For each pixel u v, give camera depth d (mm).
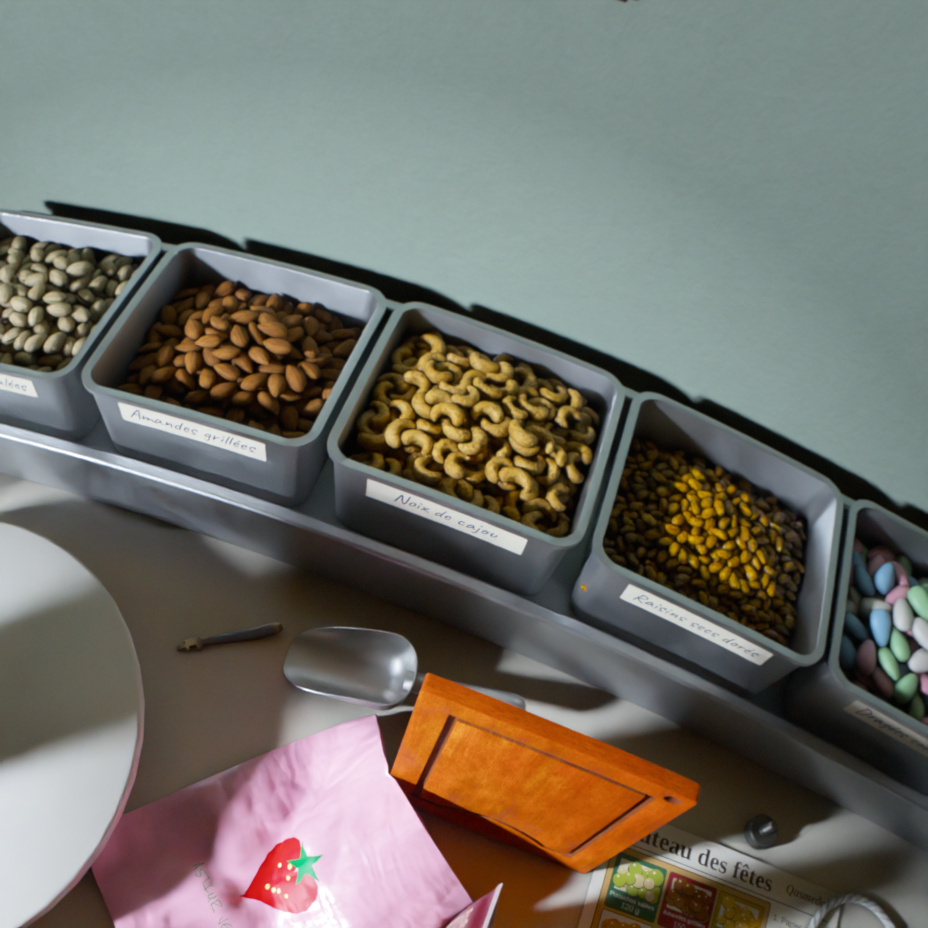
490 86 438
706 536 583
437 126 477
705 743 664
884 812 622
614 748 452
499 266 576
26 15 496
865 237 428
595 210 491
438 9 410
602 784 478
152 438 635
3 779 610
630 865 644
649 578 587
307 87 481
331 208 580
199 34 470
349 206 572
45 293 624
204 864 647
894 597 564
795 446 603
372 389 610
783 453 617
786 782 657
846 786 619
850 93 377
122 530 706
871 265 440
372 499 606
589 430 594
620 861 645
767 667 574
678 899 638
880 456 564
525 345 593
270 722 671
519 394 591
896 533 574
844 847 646
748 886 639
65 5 482
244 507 638
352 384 633
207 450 625
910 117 378
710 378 585
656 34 384
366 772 621
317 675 677
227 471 644
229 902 638
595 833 564
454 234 562
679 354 578
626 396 613
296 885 633
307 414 617
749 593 584
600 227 502
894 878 640
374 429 601
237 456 618
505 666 678
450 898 603
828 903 629
